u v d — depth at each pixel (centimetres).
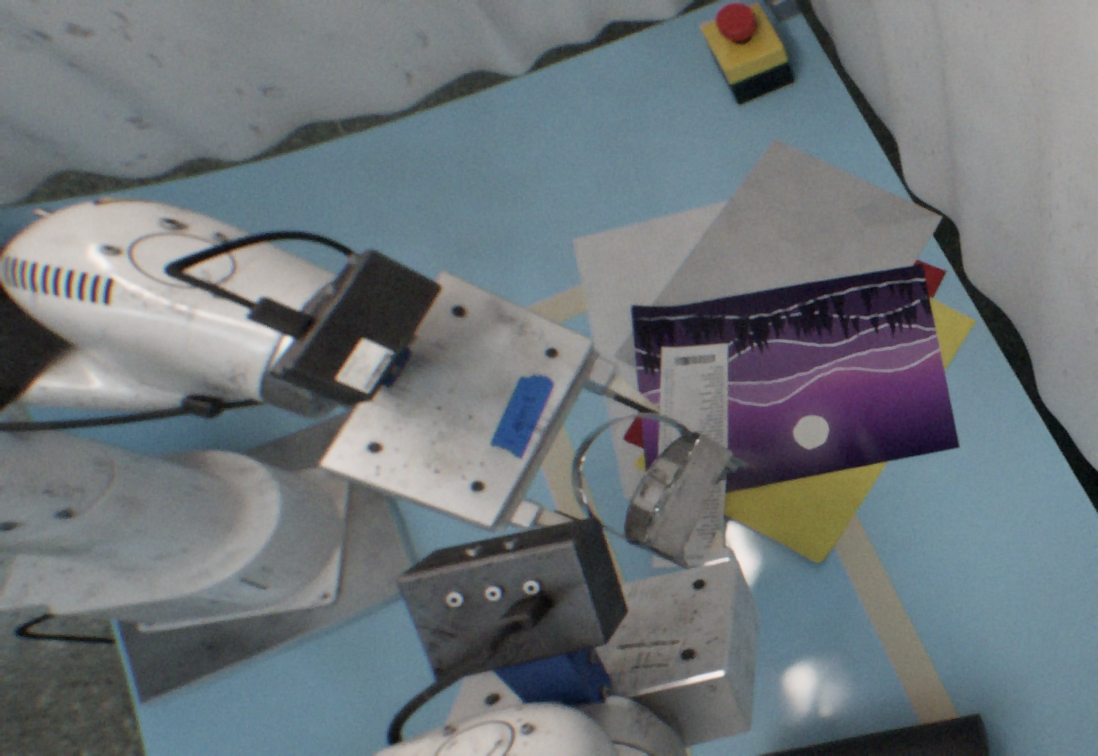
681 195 103.6
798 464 93.4
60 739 170.1
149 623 86.7
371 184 103.5
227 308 49.9
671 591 49.7
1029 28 57.9
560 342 57.9
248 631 86.6
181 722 85.8
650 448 93.2
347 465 52.4
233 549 81.2
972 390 96.4
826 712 85.9
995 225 85.2
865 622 88.6
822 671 87.1
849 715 85.9
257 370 50.9
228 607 84.5
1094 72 50.0
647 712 44.3
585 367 59.6
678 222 102.5
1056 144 59.3
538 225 102.2
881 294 99.7
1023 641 88.1
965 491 92.9
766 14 111.8
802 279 100.1
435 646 38.2
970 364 97.4
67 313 48.9
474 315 56.0
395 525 89.9
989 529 91.6
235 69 99.1
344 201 102.8
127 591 80.3
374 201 102.9
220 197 102.6
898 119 93.6
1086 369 78.0
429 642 38.2
